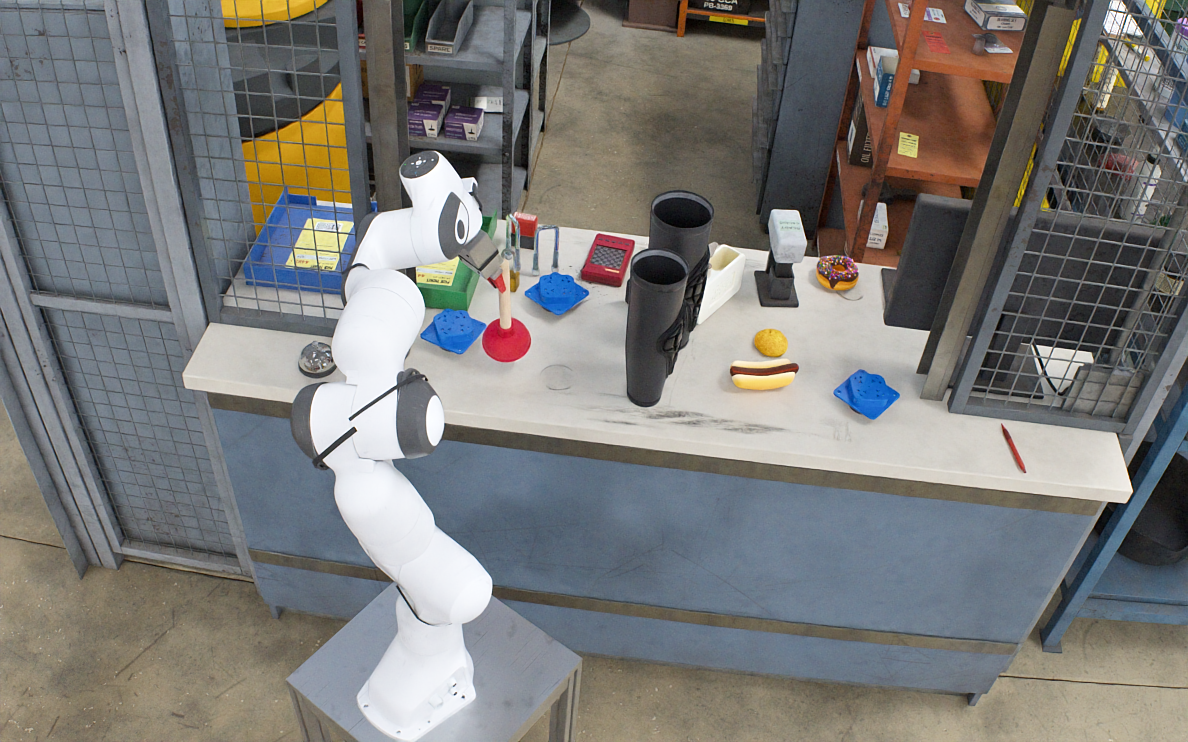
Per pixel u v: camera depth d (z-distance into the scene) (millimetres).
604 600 2680
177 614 2954
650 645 2798
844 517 2381
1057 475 2154
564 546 2557
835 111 4006
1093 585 2828
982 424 2250
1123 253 2087
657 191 4595
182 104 1985
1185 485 3159
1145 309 2649
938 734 2824
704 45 5609
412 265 1779
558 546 2560
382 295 1525
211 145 2257
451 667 1866
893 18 3171
